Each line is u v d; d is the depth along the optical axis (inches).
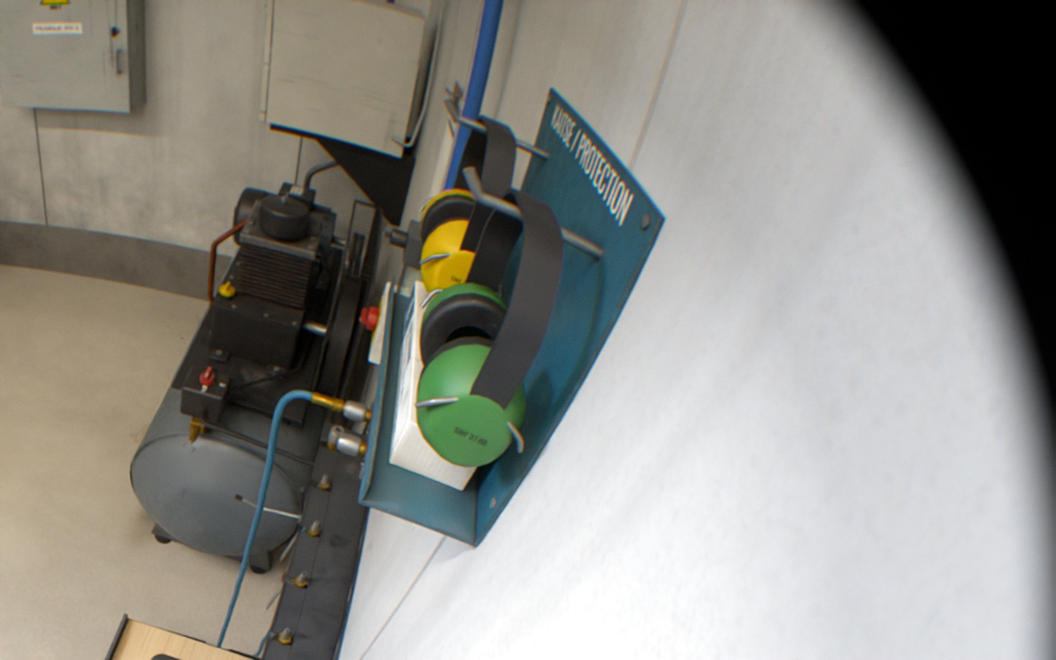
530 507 13.27
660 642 6.62
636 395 8.25
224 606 85.36
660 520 7.16
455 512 17.33
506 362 11.14
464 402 12.65
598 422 9.90
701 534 5.92
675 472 6.79
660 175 6.35
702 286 5.66
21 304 116.54
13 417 102.16
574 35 8.74
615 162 8.00
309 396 34.51
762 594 4.36
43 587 87.73
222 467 63.38
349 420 81.22
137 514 92.43
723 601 5.20
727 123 3.72
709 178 4.74
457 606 17.53
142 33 67.91
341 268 48.24
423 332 14.99
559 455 11.87
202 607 85.43
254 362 65.99
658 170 6.38
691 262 5.89
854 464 2.70
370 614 31.45
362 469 32.40
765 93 2.53
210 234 101.15
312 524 42.83
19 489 95.36
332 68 45.94
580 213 10.42
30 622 85.47
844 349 2.63
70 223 109.13
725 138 3.92
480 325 13.77
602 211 9.10
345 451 32.93
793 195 2.82
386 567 30.71
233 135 81.47
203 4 60.92
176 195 96.15
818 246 2.65
